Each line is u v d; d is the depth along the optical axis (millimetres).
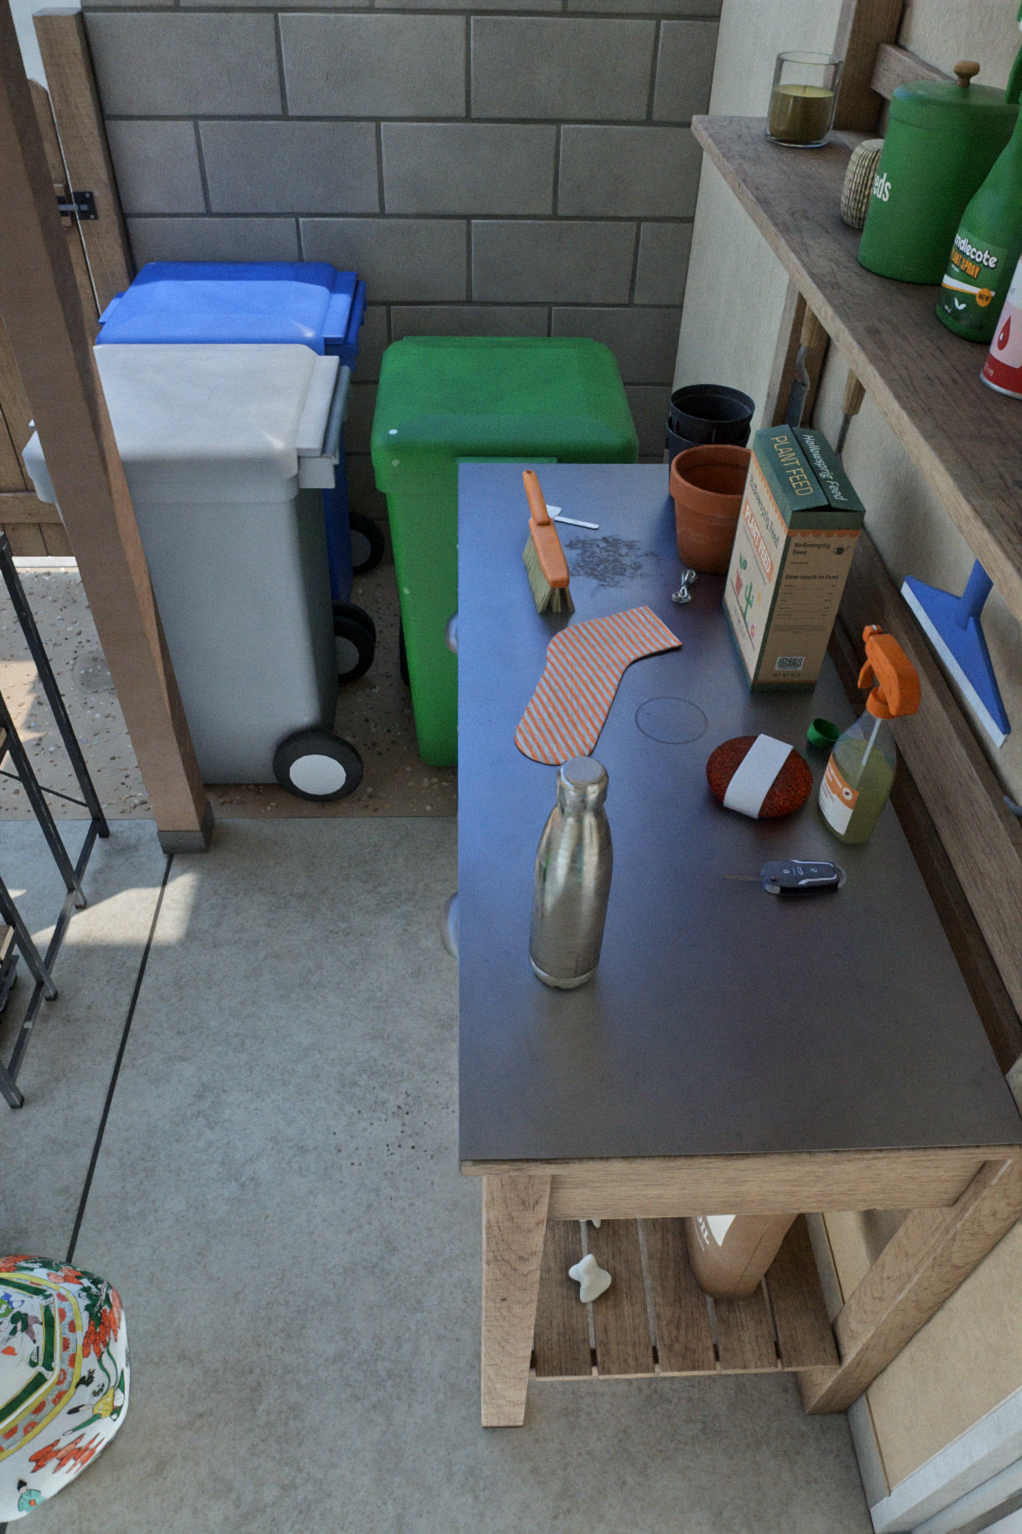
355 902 2178
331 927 2130
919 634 1233
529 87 2252
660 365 2702
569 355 2053
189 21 2142
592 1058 940
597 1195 983
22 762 1854
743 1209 1019
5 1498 1213
